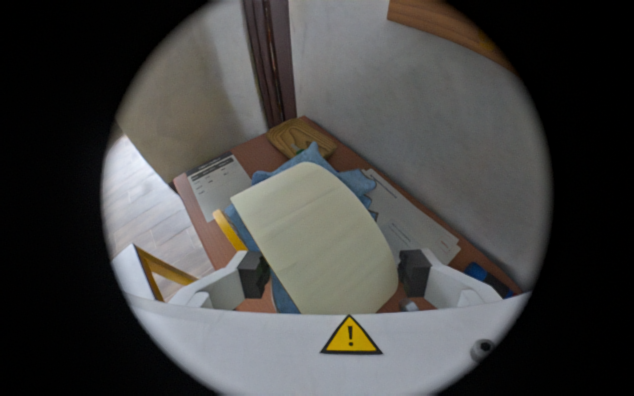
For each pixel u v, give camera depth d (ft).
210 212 1.111
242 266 0.286
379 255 0.302
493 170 0.788
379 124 1.148
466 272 0.901
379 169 1.384
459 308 0.169
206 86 3.941
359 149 1.434
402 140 1.087
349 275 0.277
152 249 3.688
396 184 1.272
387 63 0.905
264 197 0.317
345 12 0.894
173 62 3.194
